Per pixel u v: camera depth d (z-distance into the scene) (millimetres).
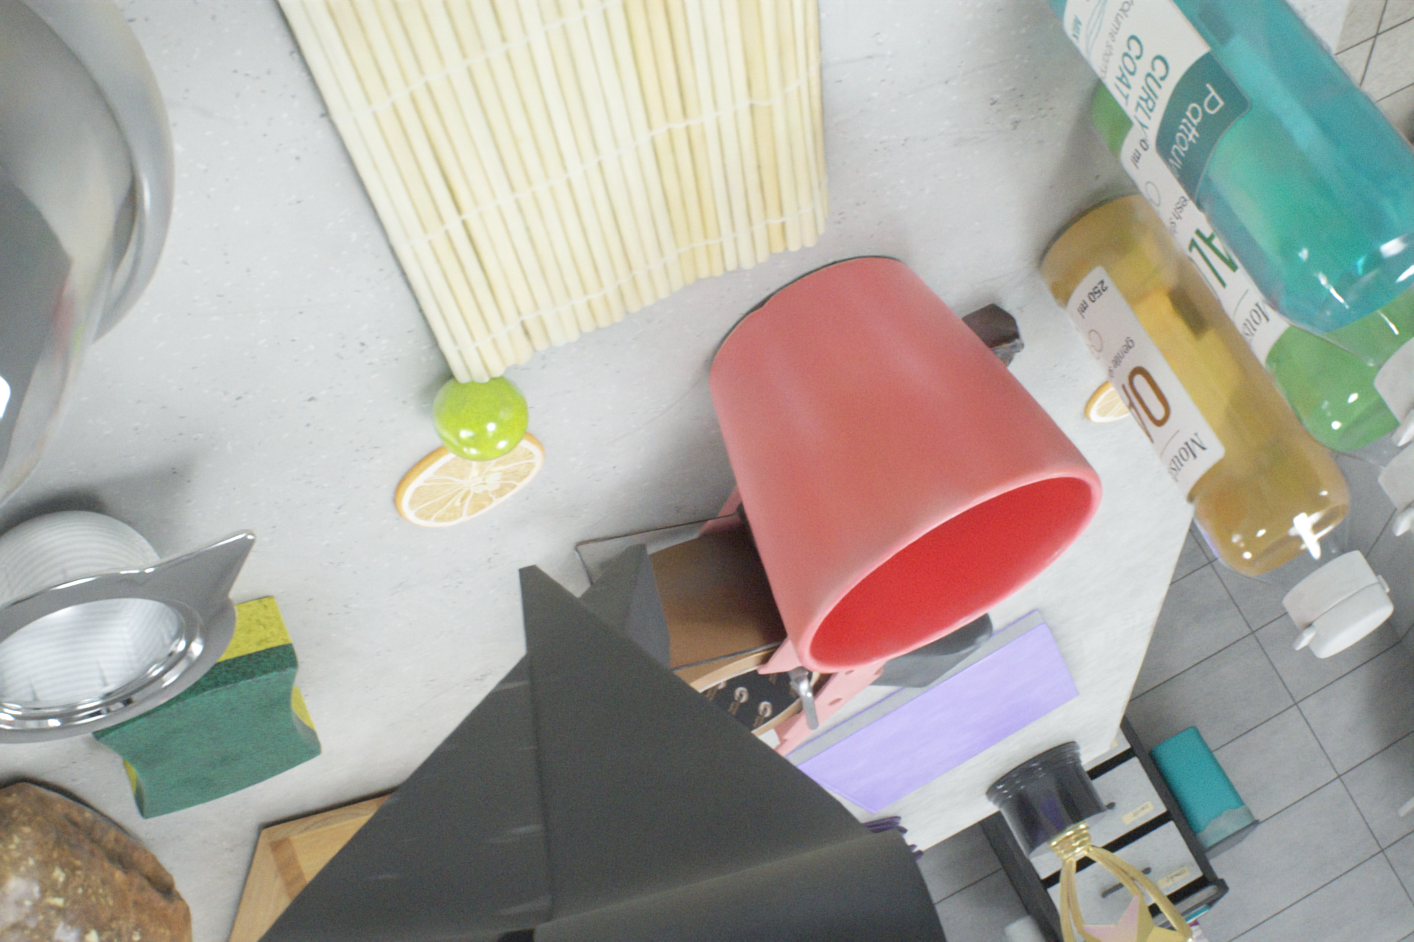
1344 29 2226
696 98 391
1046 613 957
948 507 449
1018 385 490
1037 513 529
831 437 473
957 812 1359
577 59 362
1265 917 3527
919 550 550
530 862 98
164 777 534
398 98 345
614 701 116
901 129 458
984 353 493
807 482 475
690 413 546
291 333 411
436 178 373
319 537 504
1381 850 3538
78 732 450
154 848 655
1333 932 3488
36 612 386
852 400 474
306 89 341
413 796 108
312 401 441
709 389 538
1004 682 1007
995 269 557
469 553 560
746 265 458
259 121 343
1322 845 3566
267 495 470
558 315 441
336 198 376
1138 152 473
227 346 403
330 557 518
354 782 691
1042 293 590
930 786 1219
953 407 468
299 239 382
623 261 434
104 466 421
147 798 542
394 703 639
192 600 417
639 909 80
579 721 114
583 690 118
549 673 122
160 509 450
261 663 506
